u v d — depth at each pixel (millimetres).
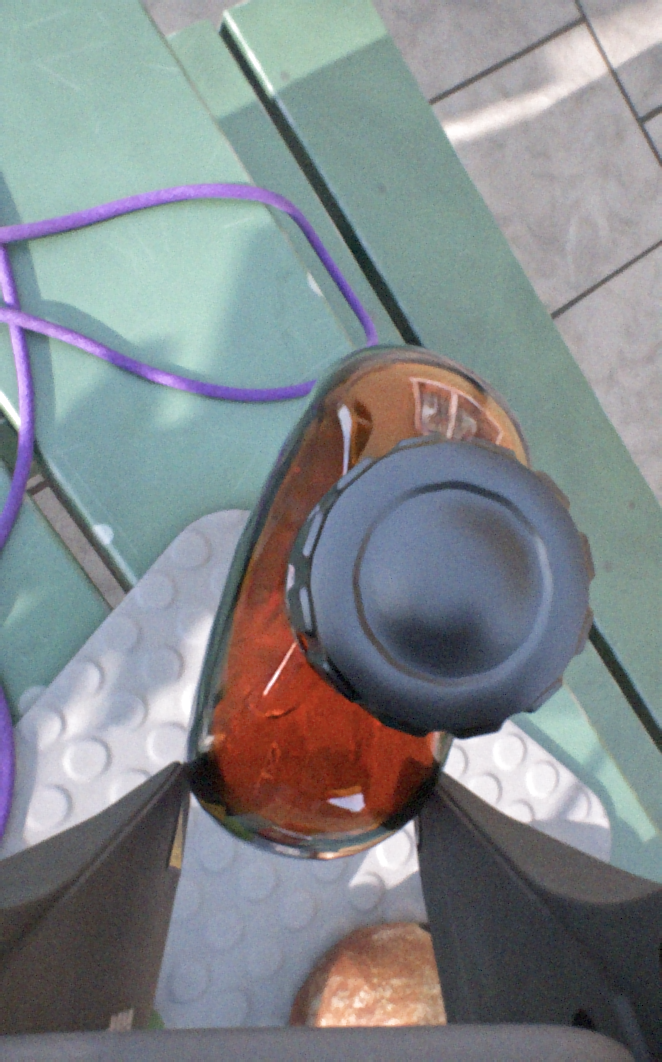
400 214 681
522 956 86
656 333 1298
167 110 326
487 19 1229
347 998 289
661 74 1331
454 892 117
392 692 80
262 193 331
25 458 296
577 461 724
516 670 82
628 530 738
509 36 1240
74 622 302
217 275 328
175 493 317
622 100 1302
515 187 1229
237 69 642
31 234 299
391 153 682
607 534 730
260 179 643
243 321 330
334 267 371
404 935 308
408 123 688
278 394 328
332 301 657
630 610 733
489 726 82
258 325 332
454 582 80
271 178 646
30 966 73
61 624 301
